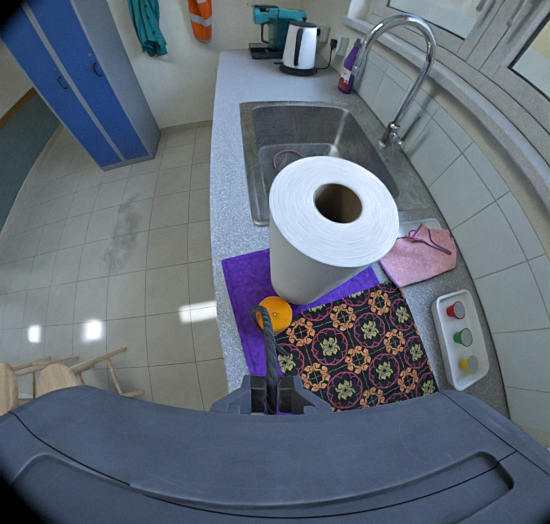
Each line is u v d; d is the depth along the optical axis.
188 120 1.696
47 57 0.499
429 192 0.514
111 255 1.179
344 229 0.140
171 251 1.260
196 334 1.080
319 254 0.131
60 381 0.499
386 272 0.386
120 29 0.757
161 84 1.273
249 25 1.044
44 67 0.531
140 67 1.071
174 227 1.332
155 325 1.058
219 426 0.055
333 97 0.670
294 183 0.152
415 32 0.445
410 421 0.058
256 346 0.305
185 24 0.910
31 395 0.650
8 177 1.014
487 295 0.371
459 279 0.410
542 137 0.241
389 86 0.537
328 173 0.162
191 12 0.804
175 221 1.352
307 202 0.147
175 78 1.272
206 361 1.027
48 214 1.208
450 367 0.299
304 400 0.088
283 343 0.311
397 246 0.389
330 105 0.632
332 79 0.757
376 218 0.149
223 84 0.635
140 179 1.467
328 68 0.823
